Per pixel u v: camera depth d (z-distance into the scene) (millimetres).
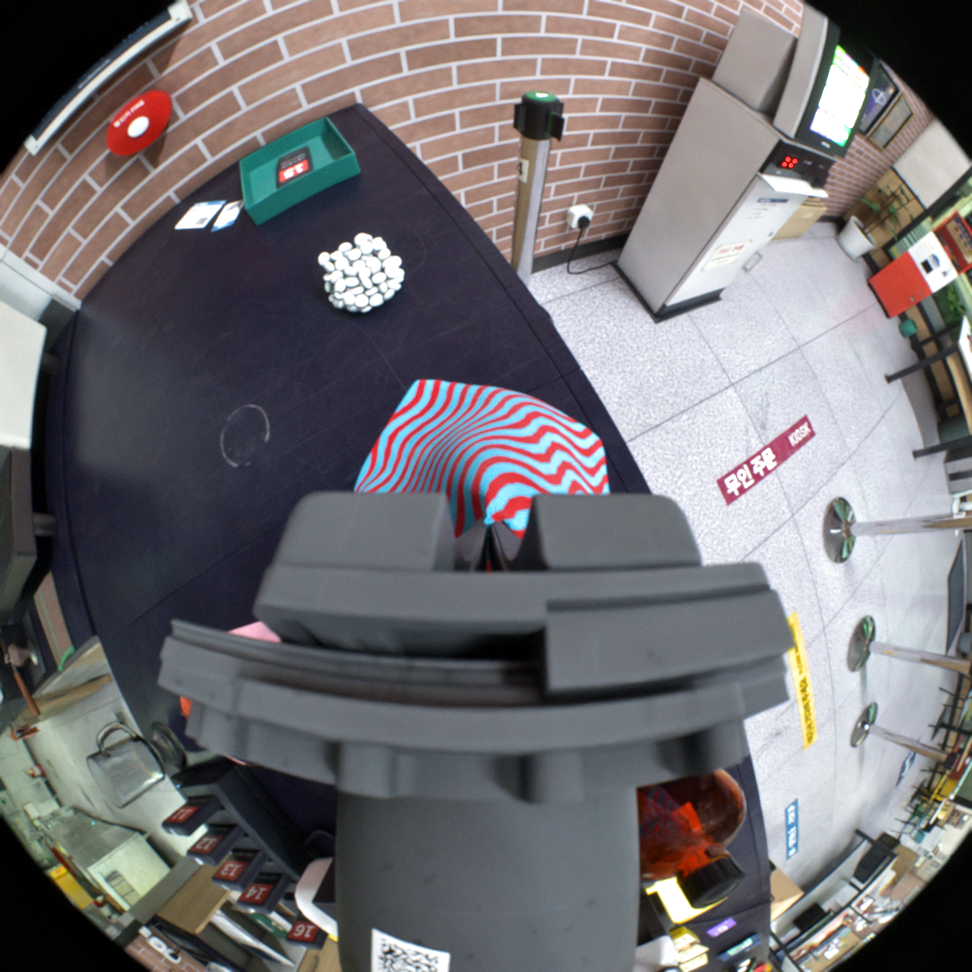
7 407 177
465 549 98
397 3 159
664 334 1283
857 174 754
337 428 312
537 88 469
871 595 1173
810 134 283
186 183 335
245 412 314
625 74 430
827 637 1155
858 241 1228
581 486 241
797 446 1244
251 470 308
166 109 139
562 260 1283
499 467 177
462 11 213
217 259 337
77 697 805
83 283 316
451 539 51
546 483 195
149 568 295
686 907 242
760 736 1110
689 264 949
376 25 203
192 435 311
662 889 252
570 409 315
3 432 170
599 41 318
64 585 287
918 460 1259
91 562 293
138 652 283
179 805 1012
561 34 299
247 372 318
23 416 222
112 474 306
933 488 1243
